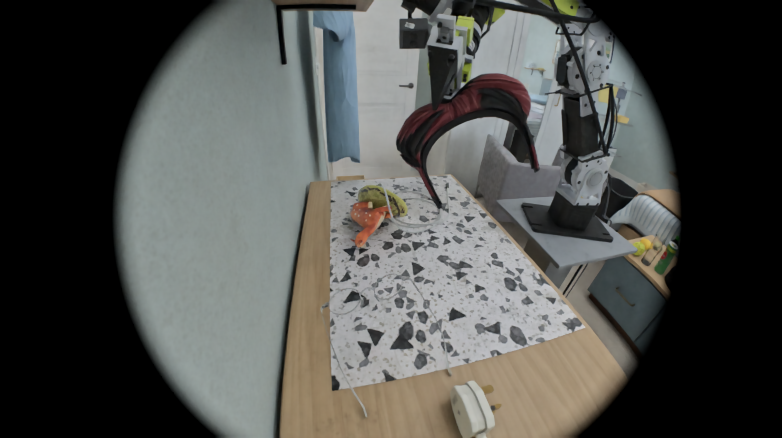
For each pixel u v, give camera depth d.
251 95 0.286
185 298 0.139
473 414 0.215
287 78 0.512
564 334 0.335
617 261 1.269
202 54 0.166
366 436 0.232
